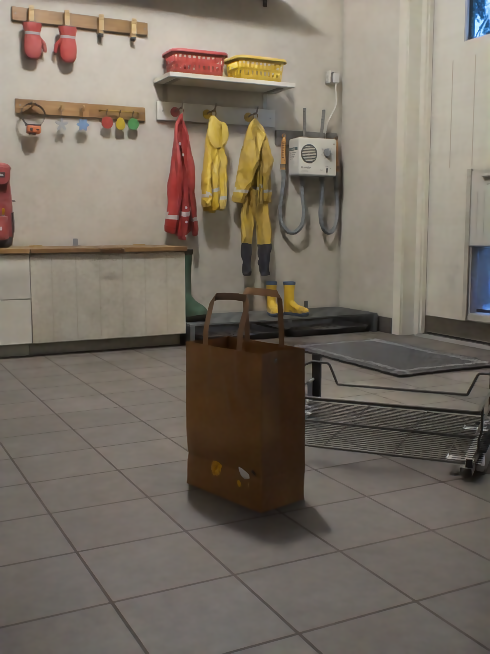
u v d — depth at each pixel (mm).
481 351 3426
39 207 3615
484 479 1686
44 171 3606
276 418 1503
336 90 4268
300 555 1297
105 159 3730
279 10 4057
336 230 4372
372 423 2043
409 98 3797
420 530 1403
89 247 3364
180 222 3816
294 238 4254
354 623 1074
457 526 1422
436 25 3741
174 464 1796
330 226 4351
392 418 2226
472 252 3611
